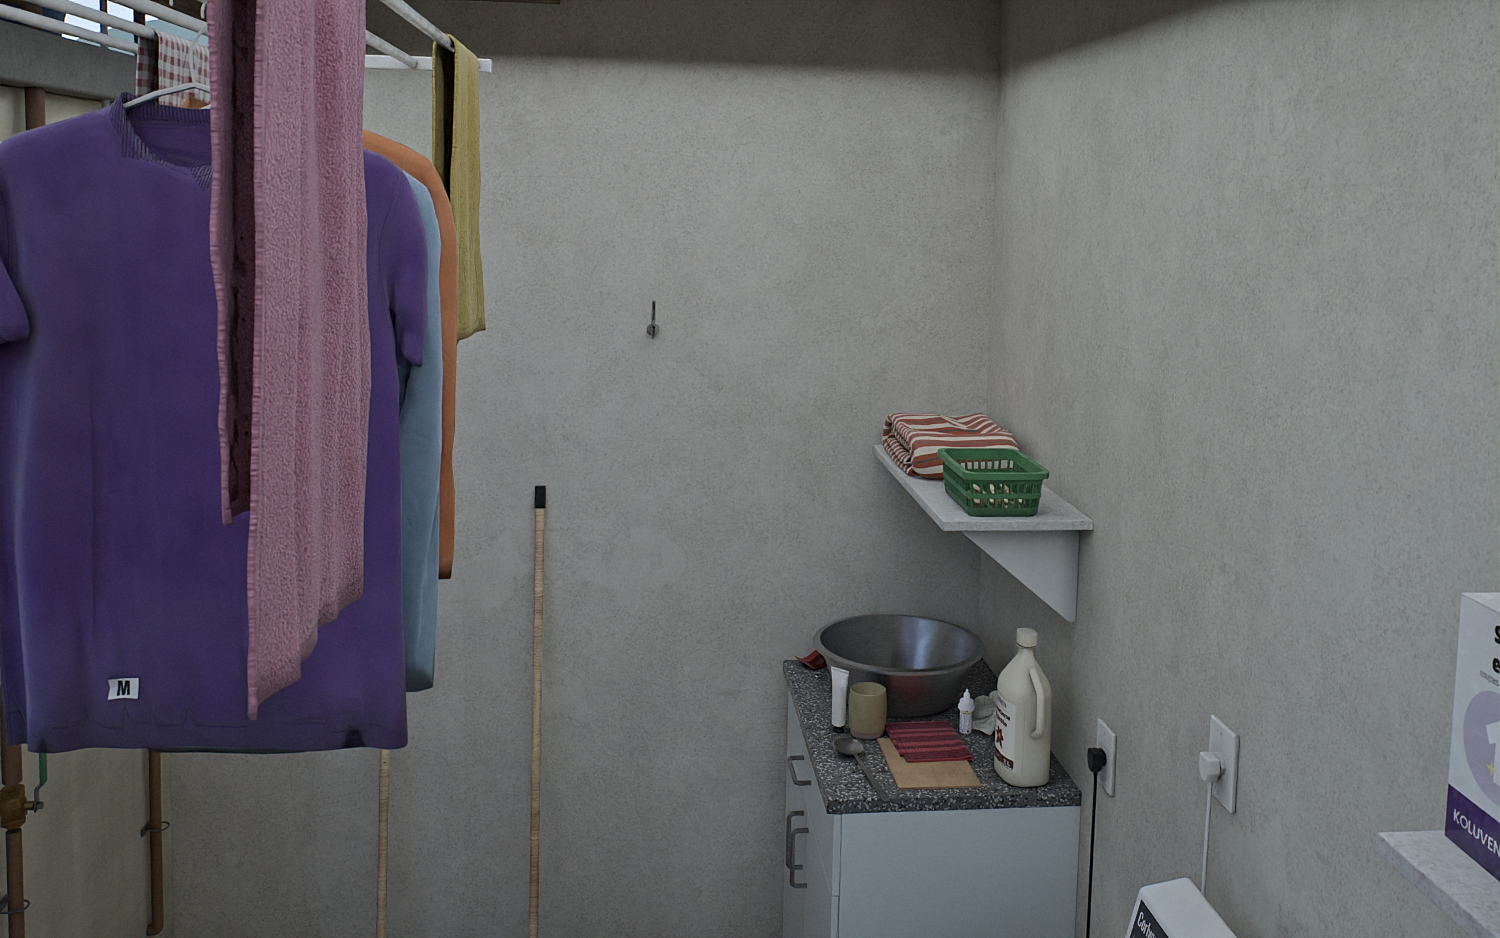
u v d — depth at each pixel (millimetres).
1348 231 1644
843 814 2532
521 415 3185
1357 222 1624
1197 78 2094
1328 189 1693
